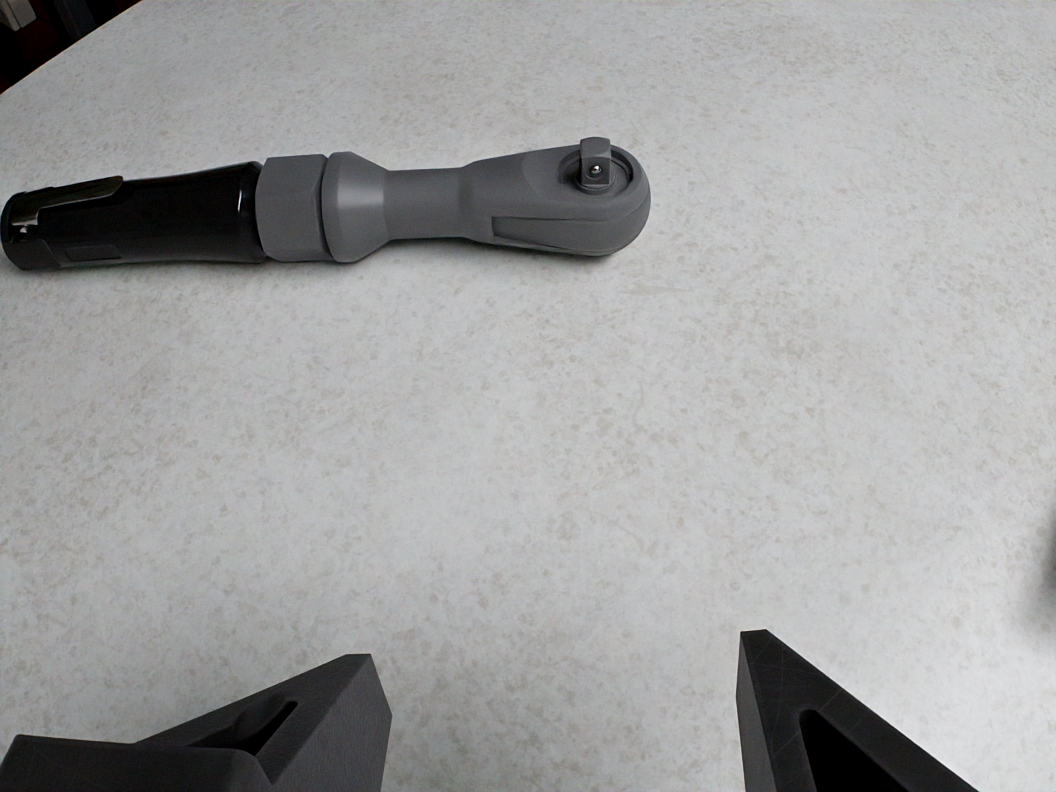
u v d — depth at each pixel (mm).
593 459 262
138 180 290
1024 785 203
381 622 237
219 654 232
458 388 277
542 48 371
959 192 320
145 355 288
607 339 285
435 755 217
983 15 390
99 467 265
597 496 255
